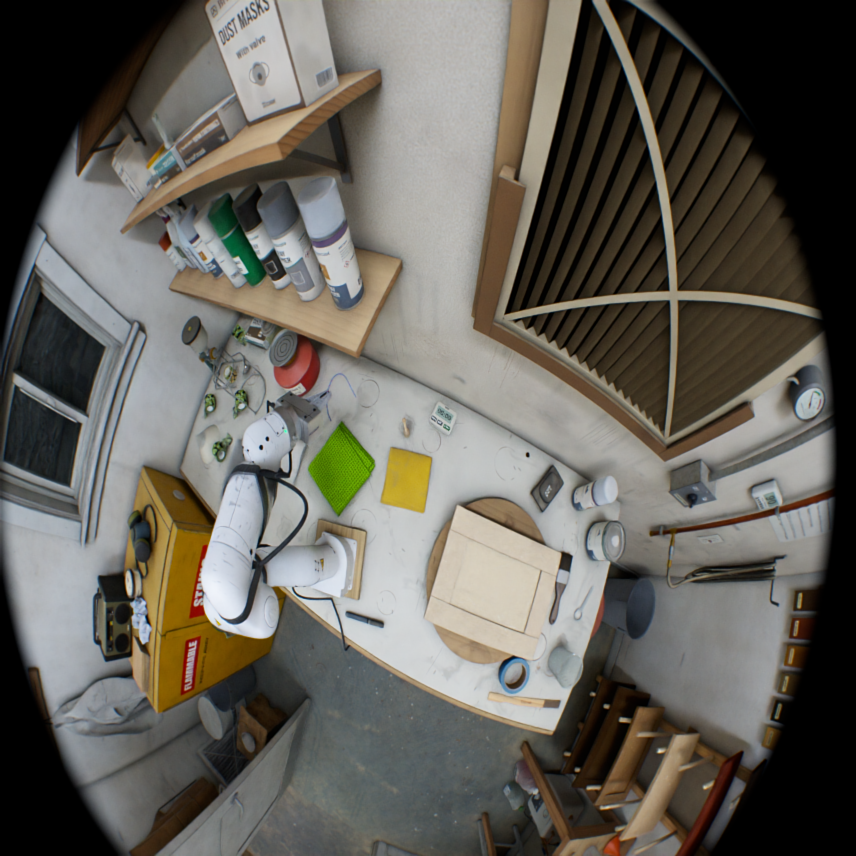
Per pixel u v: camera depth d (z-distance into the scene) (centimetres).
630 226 17.3
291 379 83.6
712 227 8.8
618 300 25.5
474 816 118.7
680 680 64.1
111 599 43.2
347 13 9.9
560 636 70.4
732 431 22.7
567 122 13.8
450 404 87.9
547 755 125.7
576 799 84.5
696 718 41.6
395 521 81.8
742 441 21.1
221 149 16.0
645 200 13.7
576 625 70.5
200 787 68.4
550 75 10.1
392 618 76.0
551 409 62.4
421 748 136.6
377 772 133.2
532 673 68.9
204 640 80.9
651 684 84.8
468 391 78.8
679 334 22.0
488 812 118.6
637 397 36.3
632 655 112.7
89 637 33.3
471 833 114.2
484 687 69.5
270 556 34.5
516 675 69.3
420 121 22.4
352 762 135.5
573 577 73.9
